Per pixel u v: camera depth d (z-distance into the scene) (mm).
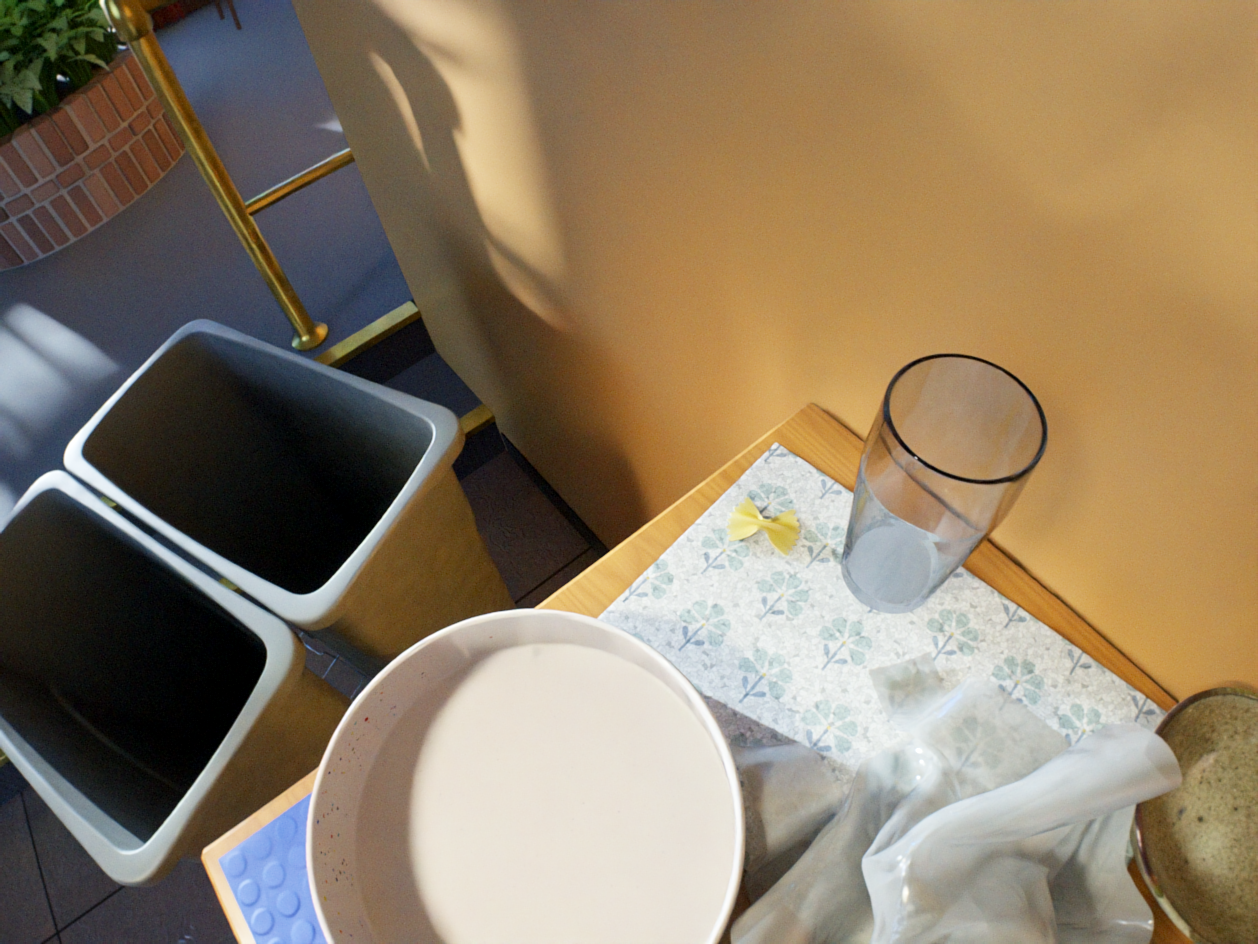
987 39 268
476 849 377
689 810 379
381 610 738
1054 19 239
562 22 513
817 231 436
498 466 1786
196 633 1047
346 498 1175
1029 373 361
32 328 1895
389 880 370
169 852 506
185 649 1038
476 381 1618
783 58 369
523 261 903
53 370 1754
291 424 1004
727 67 408
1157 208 251
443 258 1221
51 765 591
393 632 779
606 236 676
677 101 467
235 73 2829
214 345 894
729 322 588
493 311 1158
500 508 1713
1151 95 226
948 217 347
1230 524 298
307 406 917
